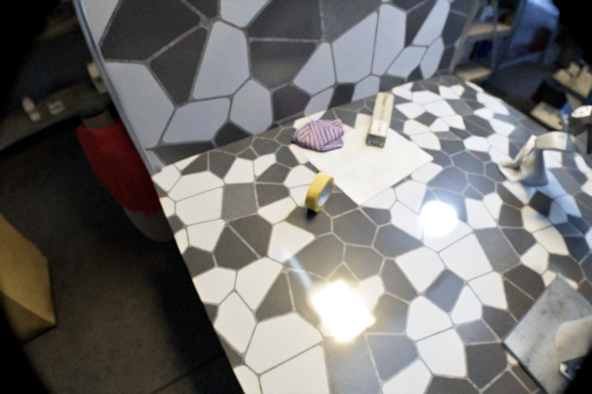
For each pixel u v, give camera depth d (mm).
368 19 952
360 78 1142
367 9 919
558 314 619
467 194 887
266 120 1026
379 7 938
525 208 858
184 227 772
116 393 1080
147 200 1217
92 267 1453
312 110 1120
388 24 1016
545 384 515
